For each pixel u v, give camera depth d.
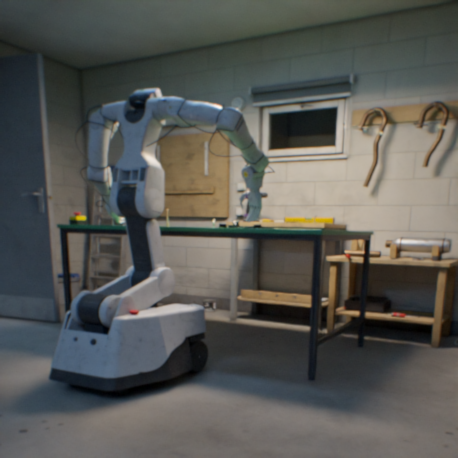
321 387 2.296
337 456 1.595
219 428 1.797
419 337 3.449
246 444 1.669
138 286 2.235
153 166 2.207
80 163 4.830
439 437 1.761
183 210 4.382
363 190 3.644
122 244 4.644
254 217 2.429
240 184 4.075
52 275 3.582
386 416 1.951
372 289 3.753
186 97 4.203
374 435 1.766
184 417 1.895
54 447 1.614
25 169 3.471
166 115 2.161
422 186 3.446
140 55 4.271
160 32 3.758
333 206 3.775
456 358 2.888
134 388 2.222
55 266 3.586
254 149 2.169
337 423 1.869
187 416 1.905
